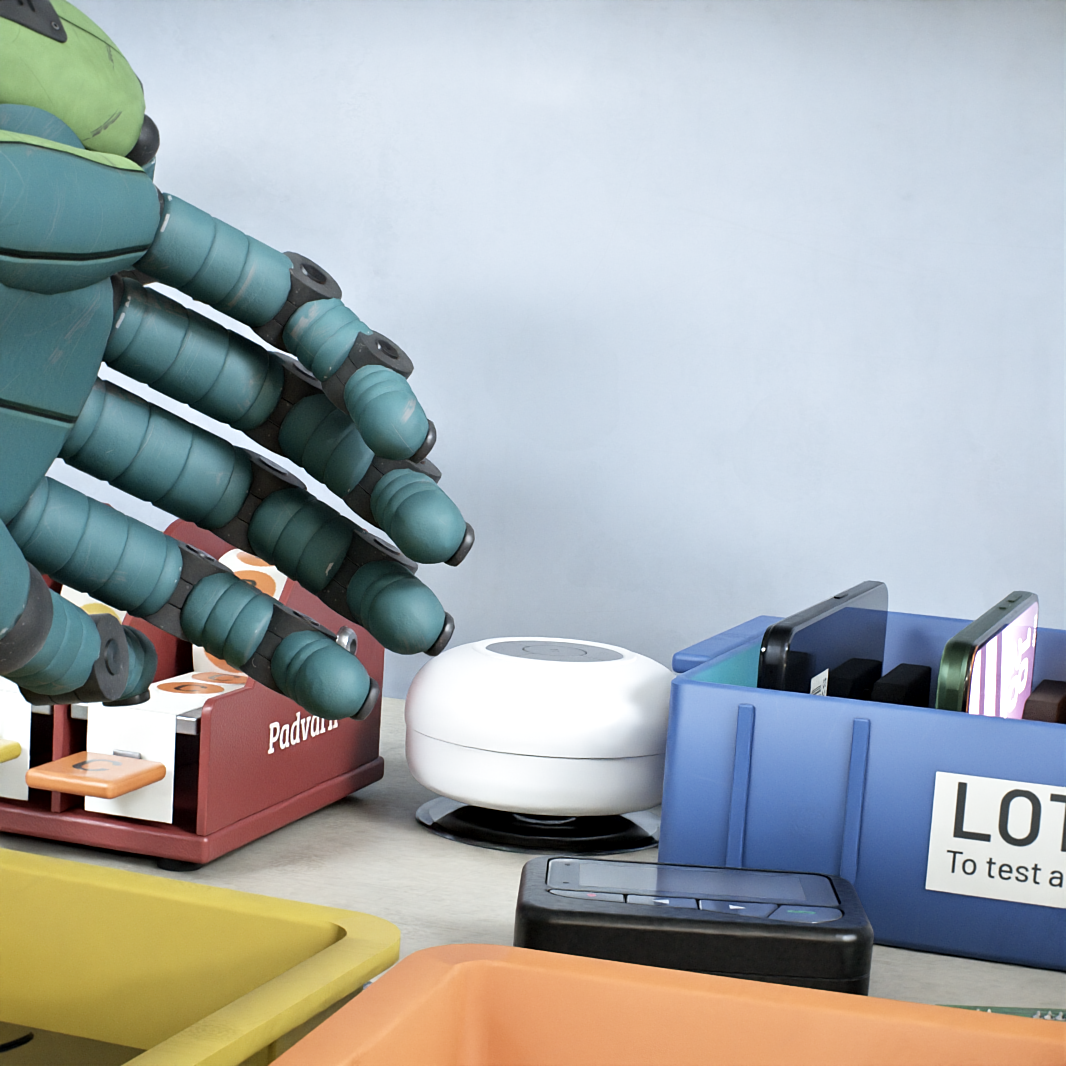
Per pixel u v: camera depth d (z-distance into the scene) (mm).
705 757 542
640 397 818
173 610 407
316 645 397
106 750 558
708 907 469
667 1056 343
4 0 581
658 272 812
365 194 846
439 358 842
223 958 373
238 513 409
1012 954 519
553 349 828
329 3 844
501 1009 350
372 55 841
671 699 546
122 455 392
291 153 855
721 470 811
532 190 825
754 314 802
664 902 471
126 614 594
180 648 623
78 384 376
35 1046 357
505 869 585
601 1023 346
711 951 457
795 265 796
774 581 808
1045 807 513
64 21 608
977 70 769
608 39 811
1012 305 773
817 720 531
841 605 620
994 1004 488
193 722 550
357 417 379
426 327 843
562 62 817
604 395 823
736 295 804
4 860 390
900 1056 333
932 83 775
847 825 529
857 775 528
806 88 789
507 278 831
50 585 633
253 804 577
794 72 790
